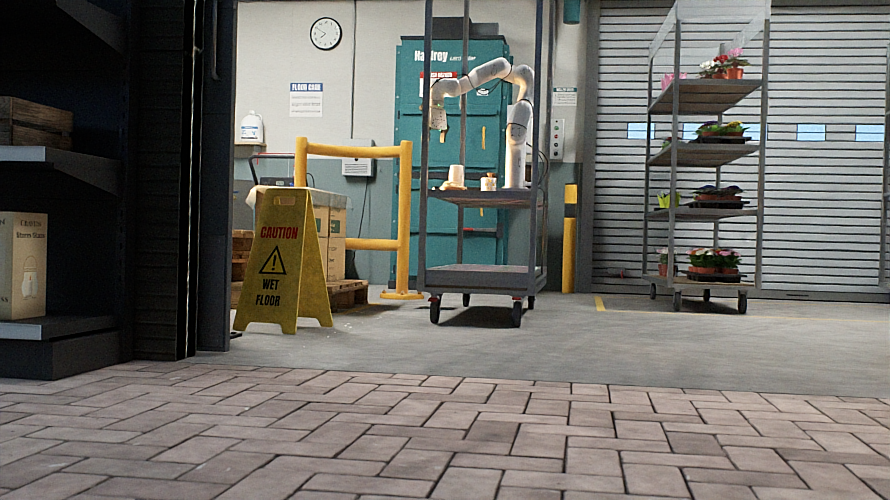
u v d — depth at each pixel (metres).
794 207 7.207
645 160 7.371
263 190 4.772
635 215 7.388
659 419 2.077
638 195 7.389
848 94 7.129
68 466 1.524
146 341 2.790
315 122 7.863
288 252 3.739
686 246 7.337
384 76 7.766
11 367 2.384
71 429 1.795
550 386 2.513
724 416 2.138
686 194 7.325
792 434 1.947
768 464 1.671
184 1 2.762
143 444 1.687
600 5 7.411
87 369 2.528
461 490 1.438
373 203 7.794
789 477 1.579
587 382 2.599
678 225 7.337
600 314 5.167
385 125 7.770
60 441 1.693
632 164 7.389
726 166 7.275
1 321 2.405
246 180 7.960
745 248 7.268
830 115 7.158
